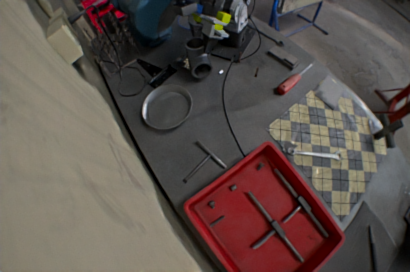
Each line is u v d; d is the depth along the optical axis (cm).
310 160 39.2
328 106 44.3
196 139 44.6
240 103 47.4
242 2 40.5
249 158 36.3
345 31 179.7
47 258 6.6
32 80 14.7
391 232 27.7
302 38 174.4
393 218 29.1
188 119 47.0
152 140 45.7
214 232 35.3
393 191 31.9
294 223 33.9
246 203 37.1
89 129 25.4
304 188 33.0
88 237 11.4
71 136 18.6
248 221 35.5
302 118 43.7
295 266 30.0
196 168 40.9
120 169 28.5
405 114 84.9
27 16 17.7
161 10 43.3
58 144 15.0
